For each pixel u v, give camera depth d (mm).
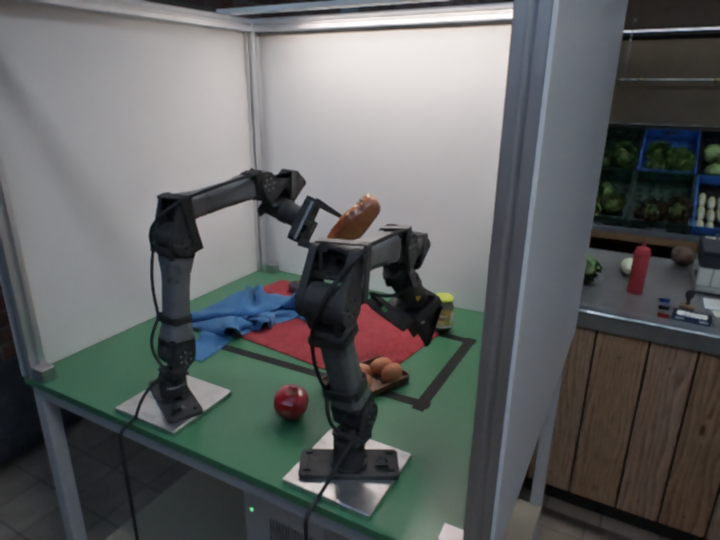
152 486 2151
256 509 1426
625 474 1873
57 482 1421
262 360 1405
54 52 1255
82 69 1323
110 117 1412
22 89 1206
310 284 820
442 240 1708
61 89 1284
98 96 1372
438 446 1075
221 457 1039
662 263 2253
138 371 1347
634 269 1889
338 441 978
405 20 1523
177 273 1110
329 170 1838
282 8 1561
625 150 4138
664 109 4228
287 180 1276
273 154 1935
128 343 1492
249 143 1921
